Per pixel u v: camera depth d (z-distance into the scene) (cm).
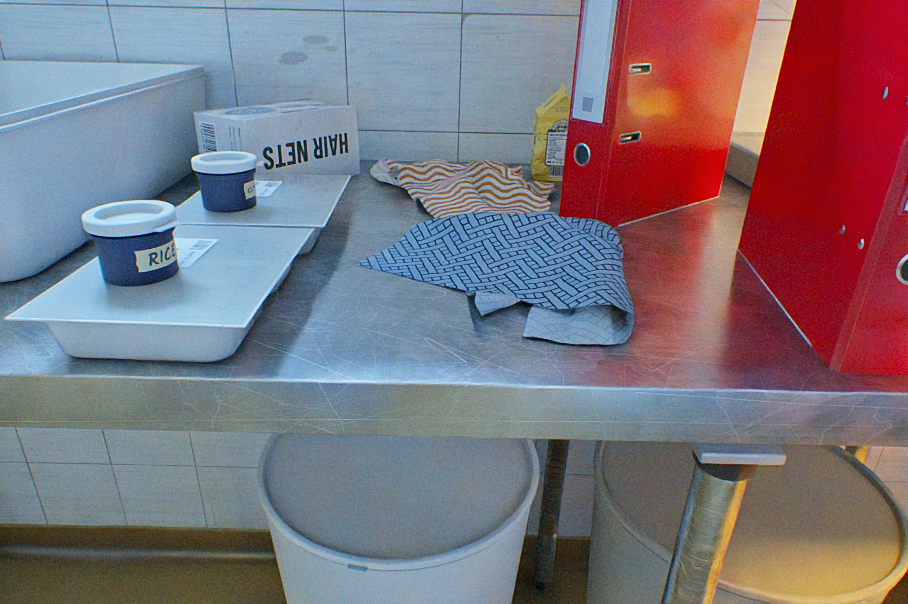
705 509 57.1
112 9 107.1
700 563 59.5
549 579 152.1
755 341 54.2
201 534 158.7
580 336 53.8
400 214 85.6
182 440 146.6
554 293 59.9
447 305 59.6
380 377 47.8
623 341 53.4
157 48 109.8
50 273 64.7
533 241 70.5
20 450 148.4
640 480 90.9
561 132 100.6
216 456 148.5
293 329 54.6
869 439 49.0
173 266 53.7
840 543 80.8
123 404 48.3
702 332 55.6
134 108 81.8
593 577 97.8
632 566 84.2
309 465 92.5
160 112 89.8
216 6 106.8
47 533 159.1
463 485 89.2
